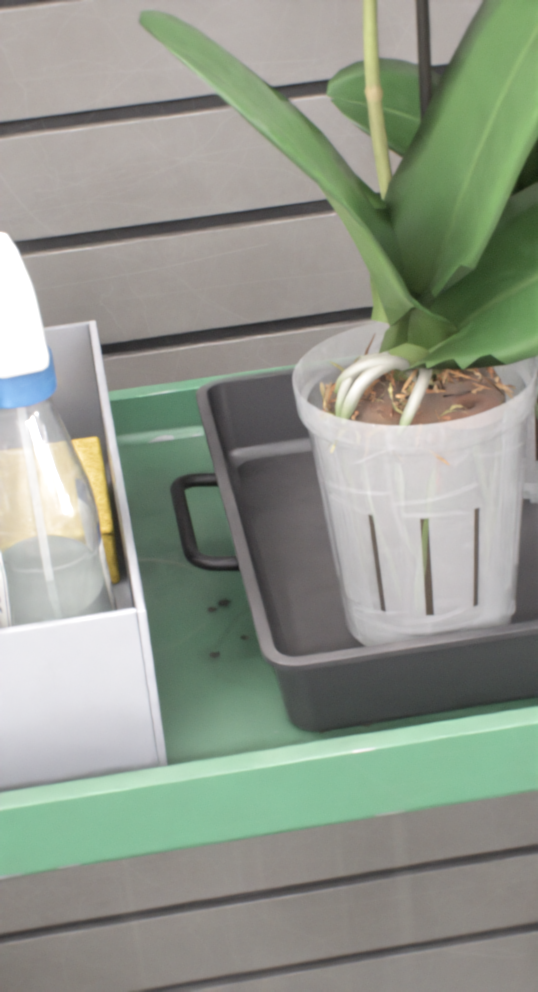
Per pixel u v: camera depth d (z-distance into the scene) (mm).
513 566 1094
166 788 913
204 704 1013
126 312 1295
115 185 1254
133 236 1280
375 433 965
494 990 1616
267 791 923
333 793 929
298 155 820
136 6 1204
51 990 1547
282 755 921
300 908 1546
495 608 1060
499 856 1558
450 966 1597
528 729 929
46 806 908
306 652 1040
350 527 1144
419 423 962
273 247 1289
